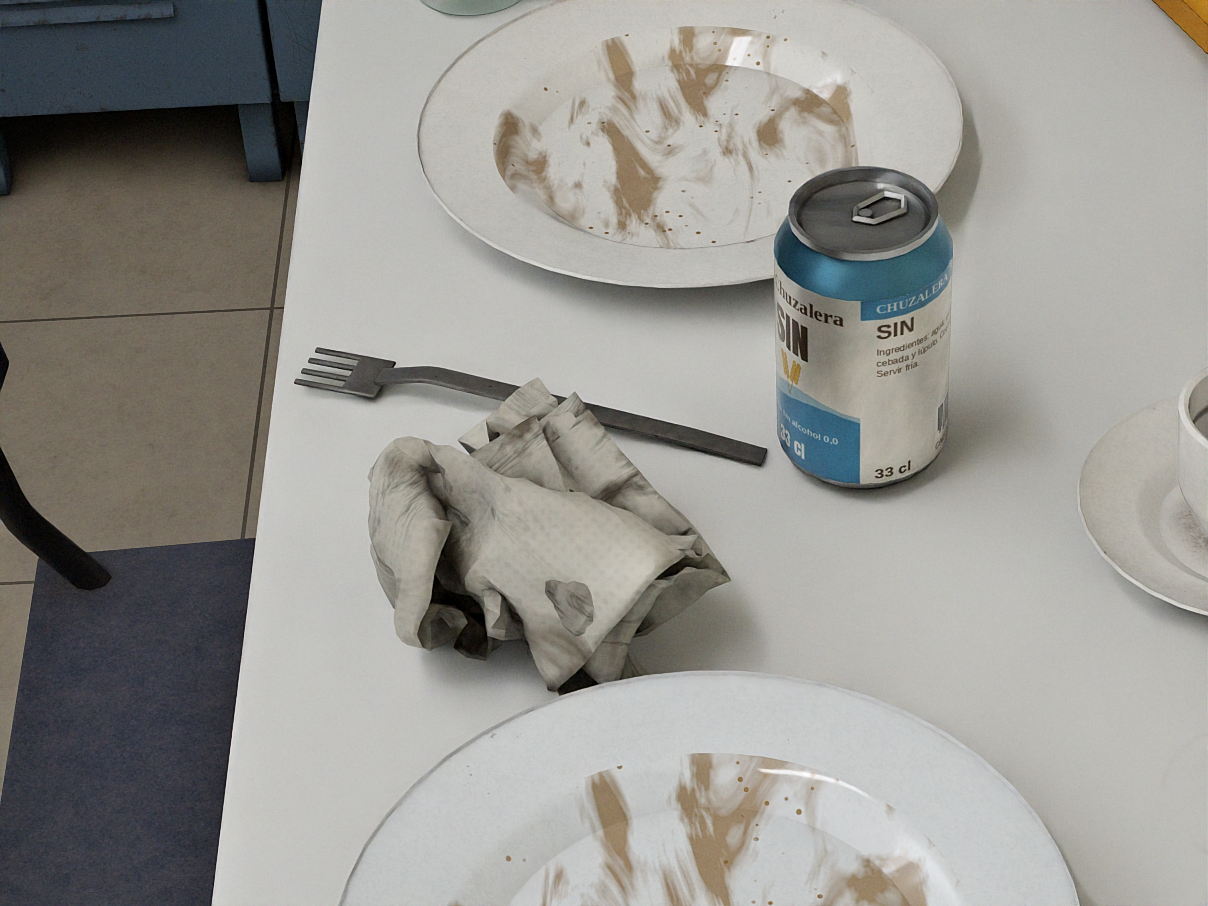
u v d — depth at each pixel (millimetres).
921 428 1065
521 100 1279
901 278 1017
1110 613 1029
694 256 1178
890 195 1040
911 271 1018
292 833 970
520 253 1179
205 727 1425
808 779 956
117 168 2593
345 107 1309
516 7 1366
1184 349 1141
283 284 2444
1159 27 1322
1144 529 1047
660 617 1001
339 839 967
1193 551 1044
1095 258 1190
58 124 2654
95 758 1414
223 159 2594
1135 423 1084
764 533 1072
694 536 985
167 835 1371
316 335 1180
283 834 970
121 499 2241
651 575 969
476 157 1241
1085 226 1208
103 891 1347
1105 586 1040
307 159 1278
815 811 953
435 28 1356
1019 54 1311
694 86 1297
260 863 961
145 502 2237
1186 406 1020
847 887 932
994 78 1297
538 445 1013
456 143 1247
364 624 1047
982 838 927
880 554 1060
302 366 1165
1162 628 1022
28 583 2173
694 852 947
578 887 939
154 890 1345
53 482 2262
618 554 976
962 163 1248
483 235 1190
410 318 1185
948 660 1016
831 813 951
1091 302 1168
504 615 996
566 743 969
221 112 2653
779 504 1084
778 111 1277
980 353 1147
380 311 1190
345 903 917
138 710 1438
